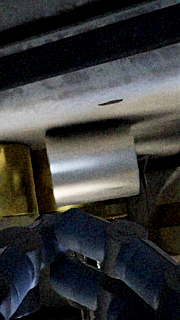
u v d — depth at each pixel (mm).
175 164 699
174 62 230
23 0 308
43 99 255
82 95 249
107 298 226
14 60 260
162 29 231
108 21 243
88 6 295
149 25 234
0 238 226
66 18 307
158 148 487
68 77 249
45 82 254
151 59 234
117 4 298
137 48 236
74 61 247
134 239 216
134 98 260
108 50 241
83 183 297
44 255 231
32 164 383
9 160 324
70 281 234
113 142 298
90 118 294
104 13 309
